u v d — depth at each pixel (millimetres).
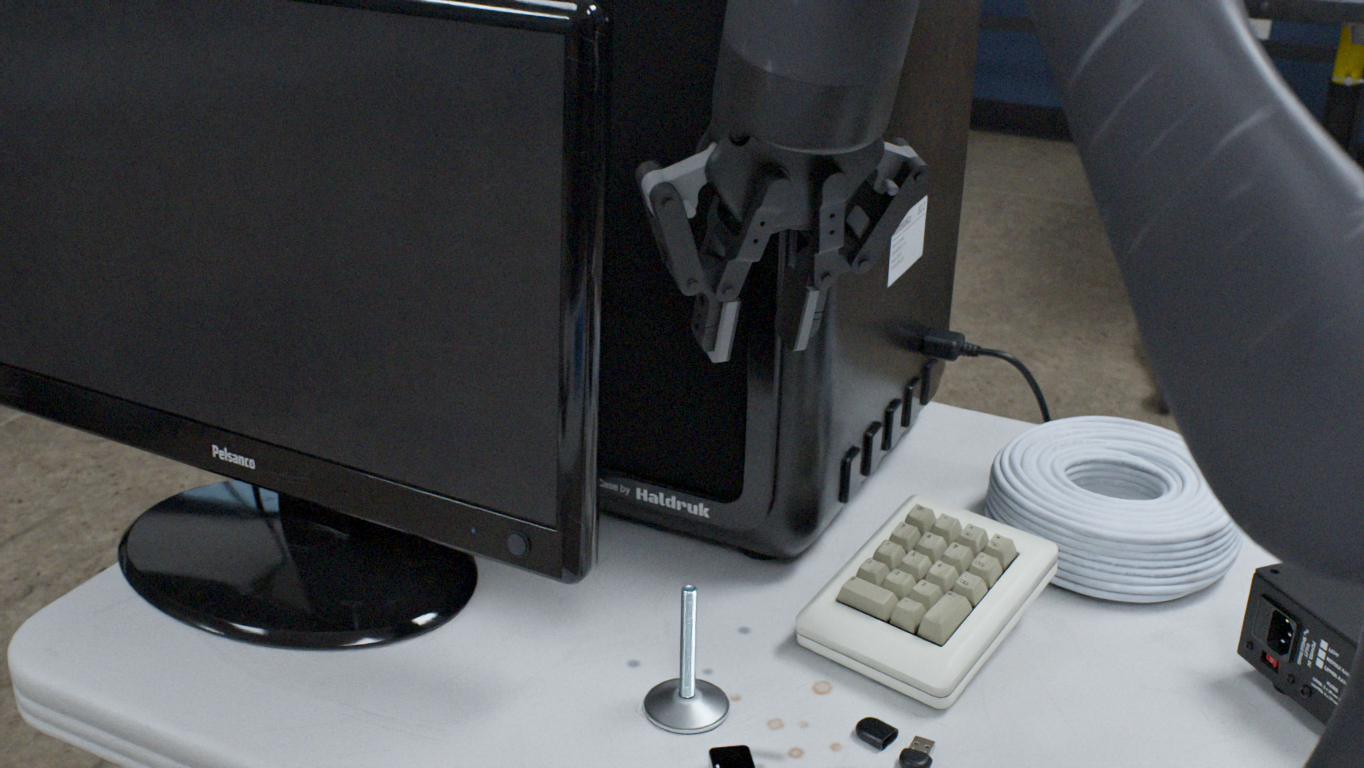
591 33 698
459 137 755
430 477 838
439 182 770
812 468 931
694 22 838
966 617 879
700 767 799
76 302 941
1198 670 886
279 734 821
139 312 915
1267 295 320
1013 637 916
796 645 905
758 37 557
